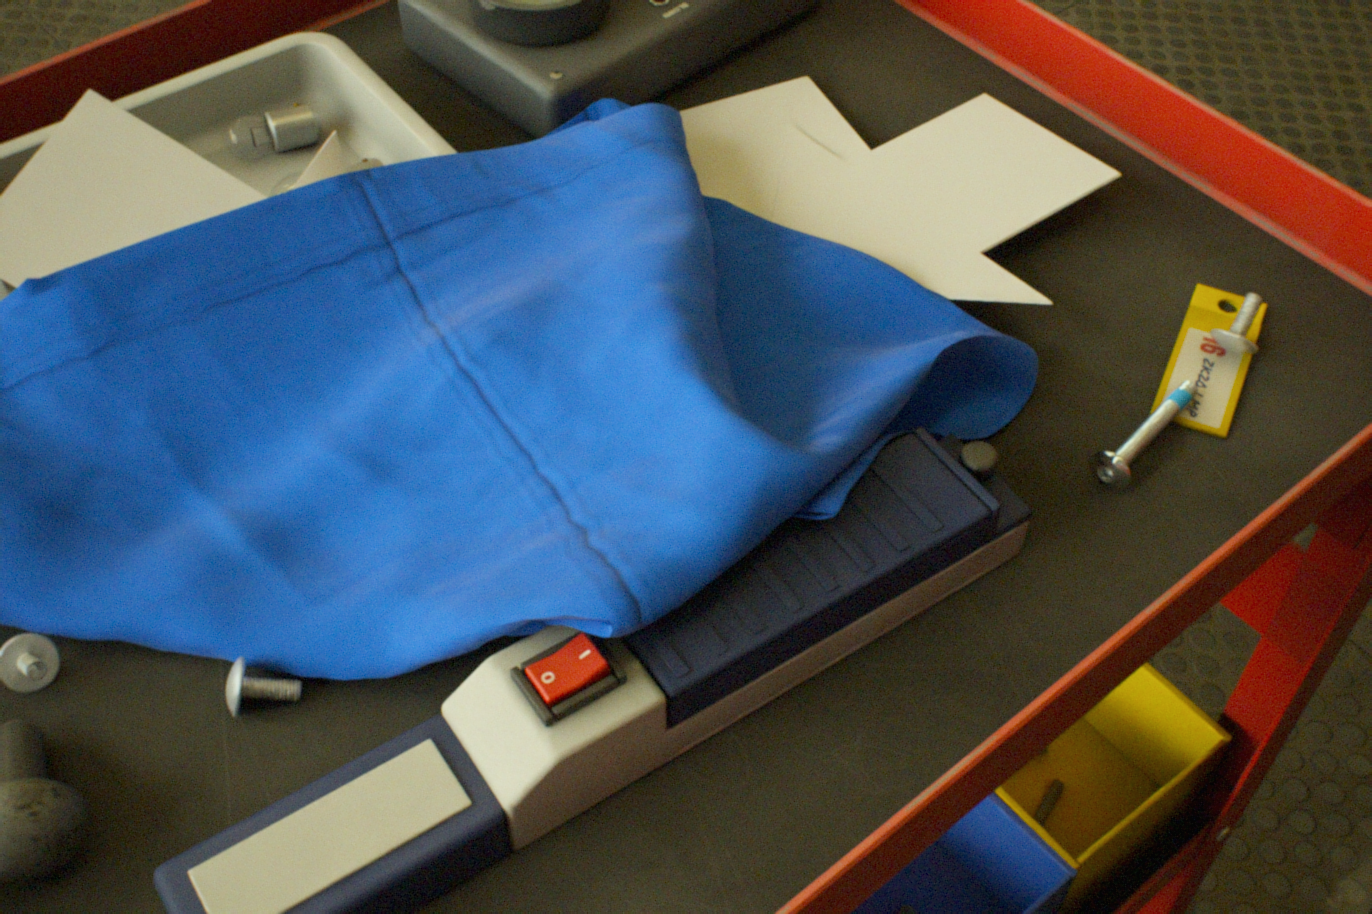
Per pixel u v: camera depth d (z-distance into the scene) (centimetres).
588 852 39.3
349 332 49.0
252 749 41.2
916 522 42.1
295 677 42.7
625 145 53.4
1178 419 49.0
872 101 60.1
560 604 38.2
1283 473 47.8
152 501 45.6
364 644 41.7
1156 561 45.5
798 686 42.6
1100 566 45.4
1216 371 50.4
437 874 37.5
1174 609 41.8
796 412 45.5
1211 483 47.5
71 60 56.9
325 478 45.4
